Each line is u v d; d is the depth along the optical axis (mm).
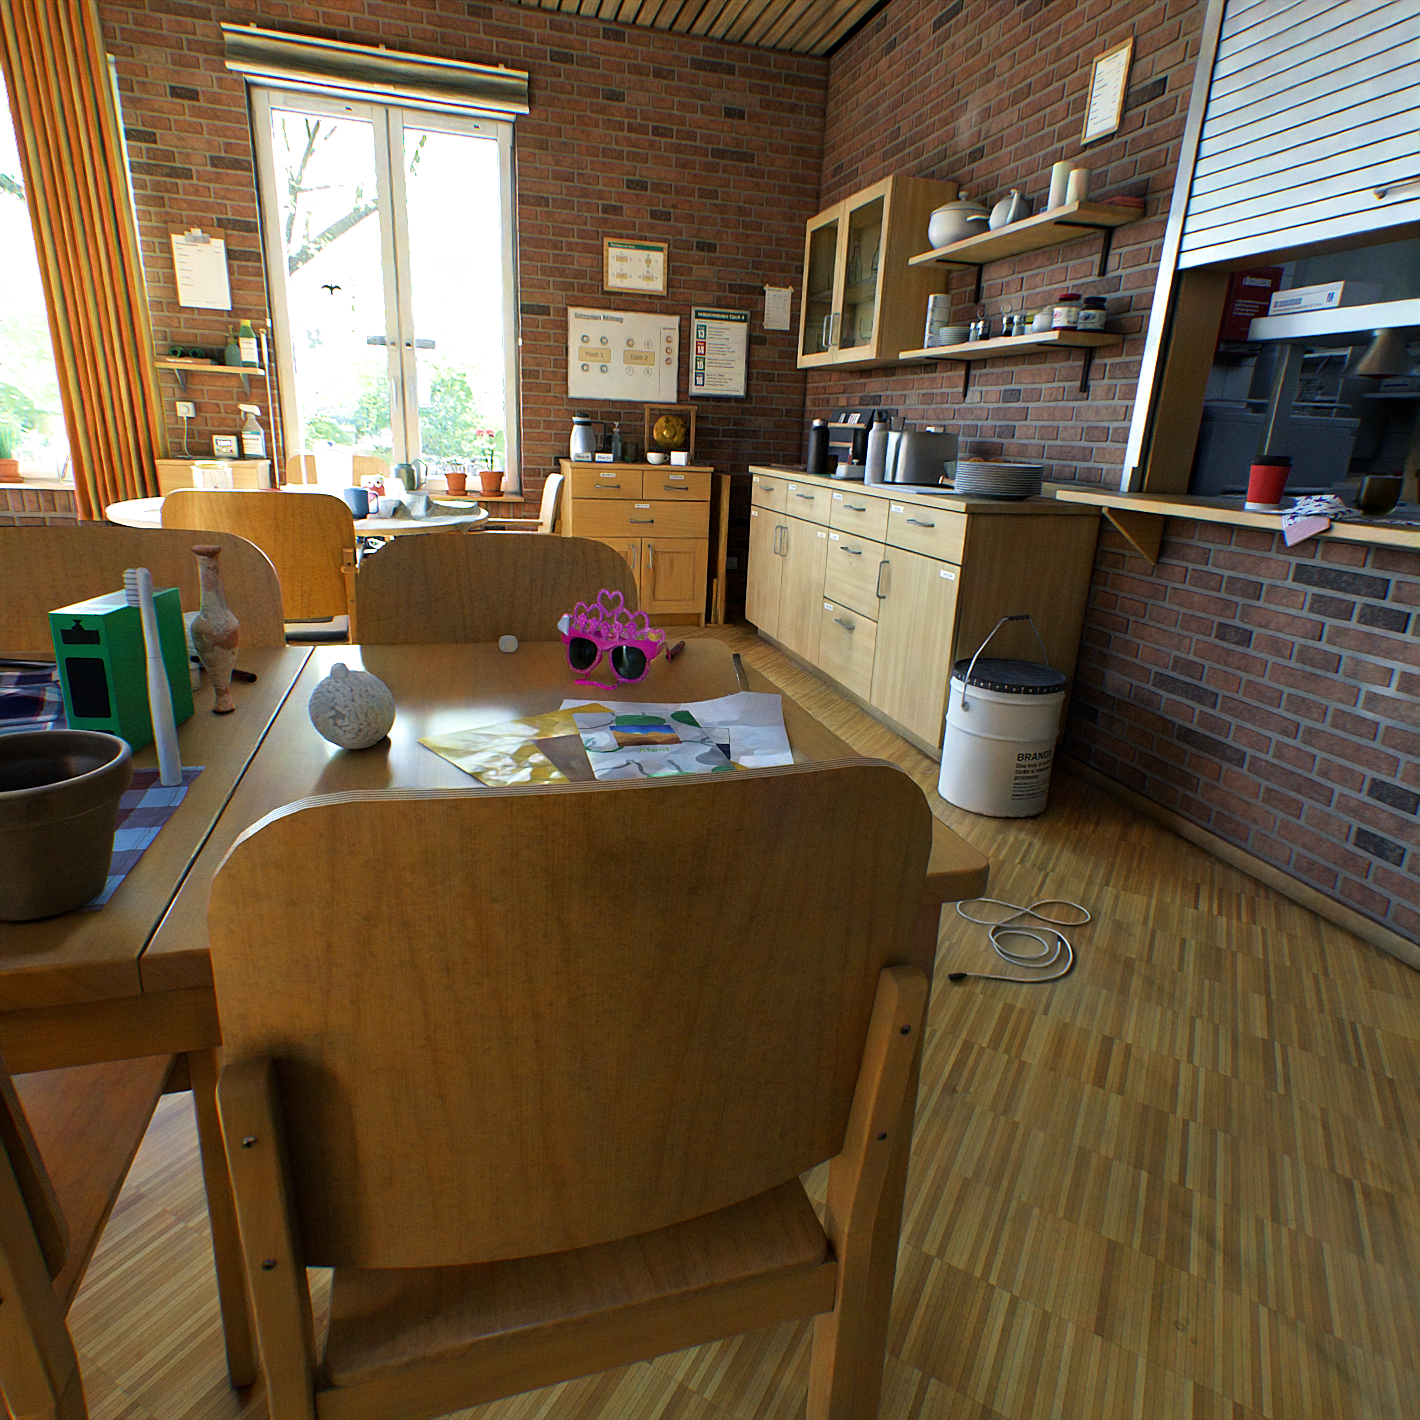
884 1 4136
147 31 3943
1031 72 3133
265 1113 490
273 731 940
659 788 465
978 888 717
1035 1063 1616
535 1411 1019
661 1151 590
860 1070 651
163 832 710
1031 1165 1391
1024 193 3189
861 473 3659
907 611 3113
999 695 2561
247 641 1331
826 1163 1374
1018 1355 1106
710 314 4891
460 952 482
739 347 4984
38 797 540
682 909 505
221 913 462
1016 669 2747
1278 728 2283
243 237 4236
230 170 4155
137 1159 1330
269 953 473
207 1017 619
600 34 4396
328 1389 599
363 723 869
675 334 4871
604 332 4770
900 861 573
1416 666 1961
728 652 1359
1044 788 2681
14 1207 506
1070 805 2770
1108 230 2786
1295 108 2156
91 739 628
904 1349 1105
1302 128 2141
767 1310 696
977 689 2597
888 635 3255
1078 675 3002
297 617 2358
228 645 966
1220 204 2364
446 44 4240
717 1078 579
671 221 4720
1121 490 2721
